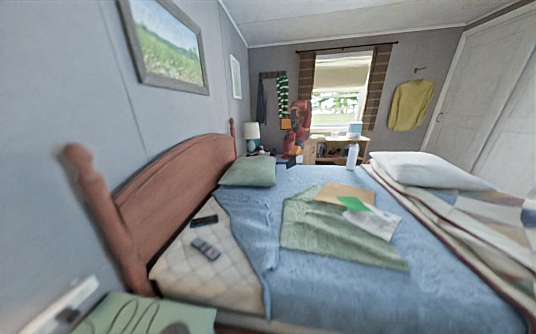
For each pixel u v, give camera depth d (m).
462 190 0.944
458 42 2.120
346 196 1.071
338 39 2.307
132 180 0.610
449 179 0.952
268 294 0.552
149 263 0.757
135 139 0.668
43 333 0.401
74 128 0.474
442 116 2.345
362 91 2.574
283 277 0.580
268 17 1.777
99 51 0.531
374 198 1.047
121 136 0.611
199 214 0.956
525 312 0.445
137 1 0.654
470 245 0.624
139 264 0.615
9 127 0.362
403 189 1.048
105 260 0.567
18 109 0.373
